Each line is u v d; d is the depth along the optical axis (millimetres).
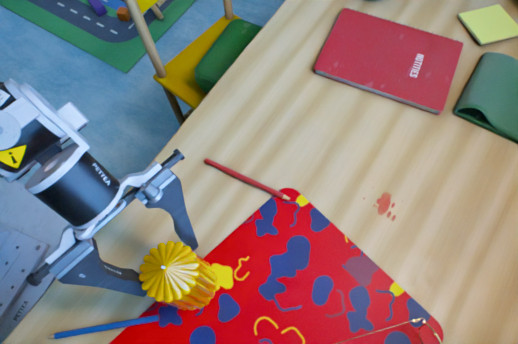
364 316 447
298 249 482
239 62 610
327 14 647
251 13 1498
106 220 321
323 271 470
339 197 511
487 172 520
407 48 597
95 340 446
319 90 583
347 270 469
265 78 595
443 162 528
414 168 525
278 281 466
